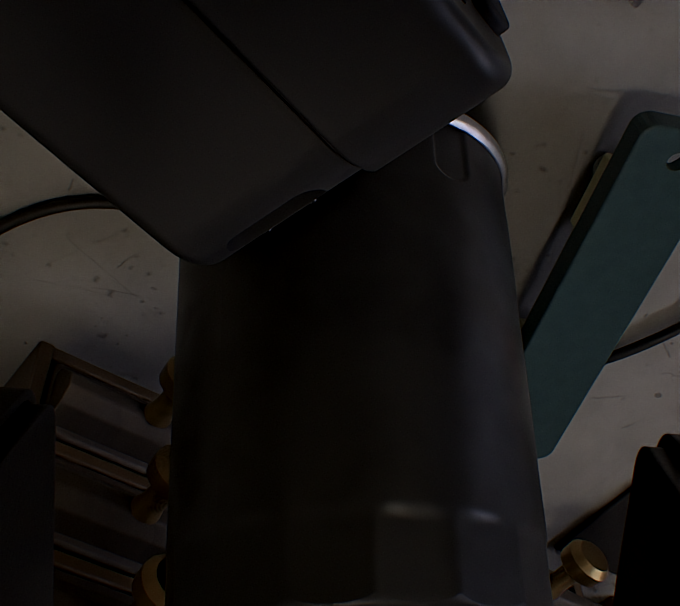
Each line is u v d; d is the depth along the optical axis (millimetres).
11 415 91
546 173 290
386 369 202
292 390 201
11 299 309
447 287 215
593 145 285
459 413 202
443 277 216
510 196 294
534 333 297
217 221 177
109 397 300
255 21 153
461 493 194
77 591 253
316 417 197
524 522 203
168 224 177
